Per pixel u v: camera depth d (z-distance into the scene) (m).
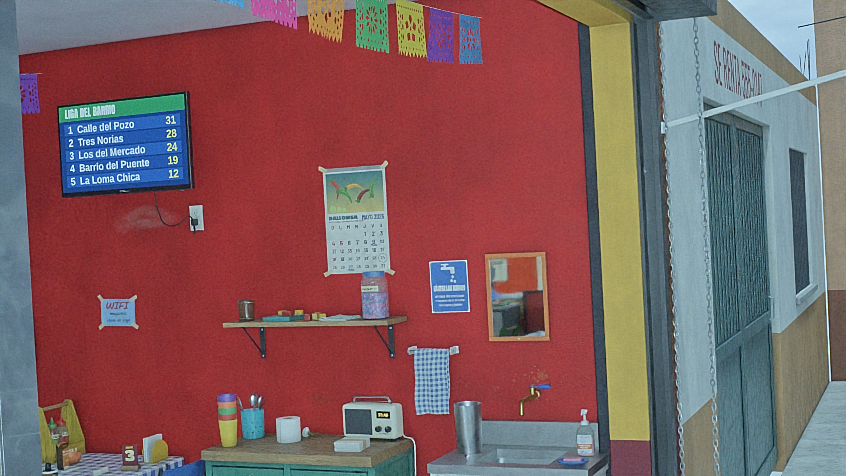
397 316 5.014
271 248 5.274
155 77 5.491
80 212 5.693
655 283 4.245
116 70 5.578
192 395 5.472
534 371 4.802
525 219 4.794
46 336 5.805
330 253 5.155
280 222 5.251
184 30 5.375
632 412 4.239
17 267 1.220
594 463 4.396
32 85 5.784
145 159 5.368
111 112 5.435
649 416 4.215
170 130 5.308
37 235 5.805
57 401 5.792
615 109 4.224
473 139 4.871
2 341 1.195
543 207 4.761
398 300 5.033
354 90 5.081
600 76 4.242
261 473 4.873
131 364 5.604
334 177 5.134
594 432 4.689
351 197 5.103
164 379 5.531
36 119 5.782
